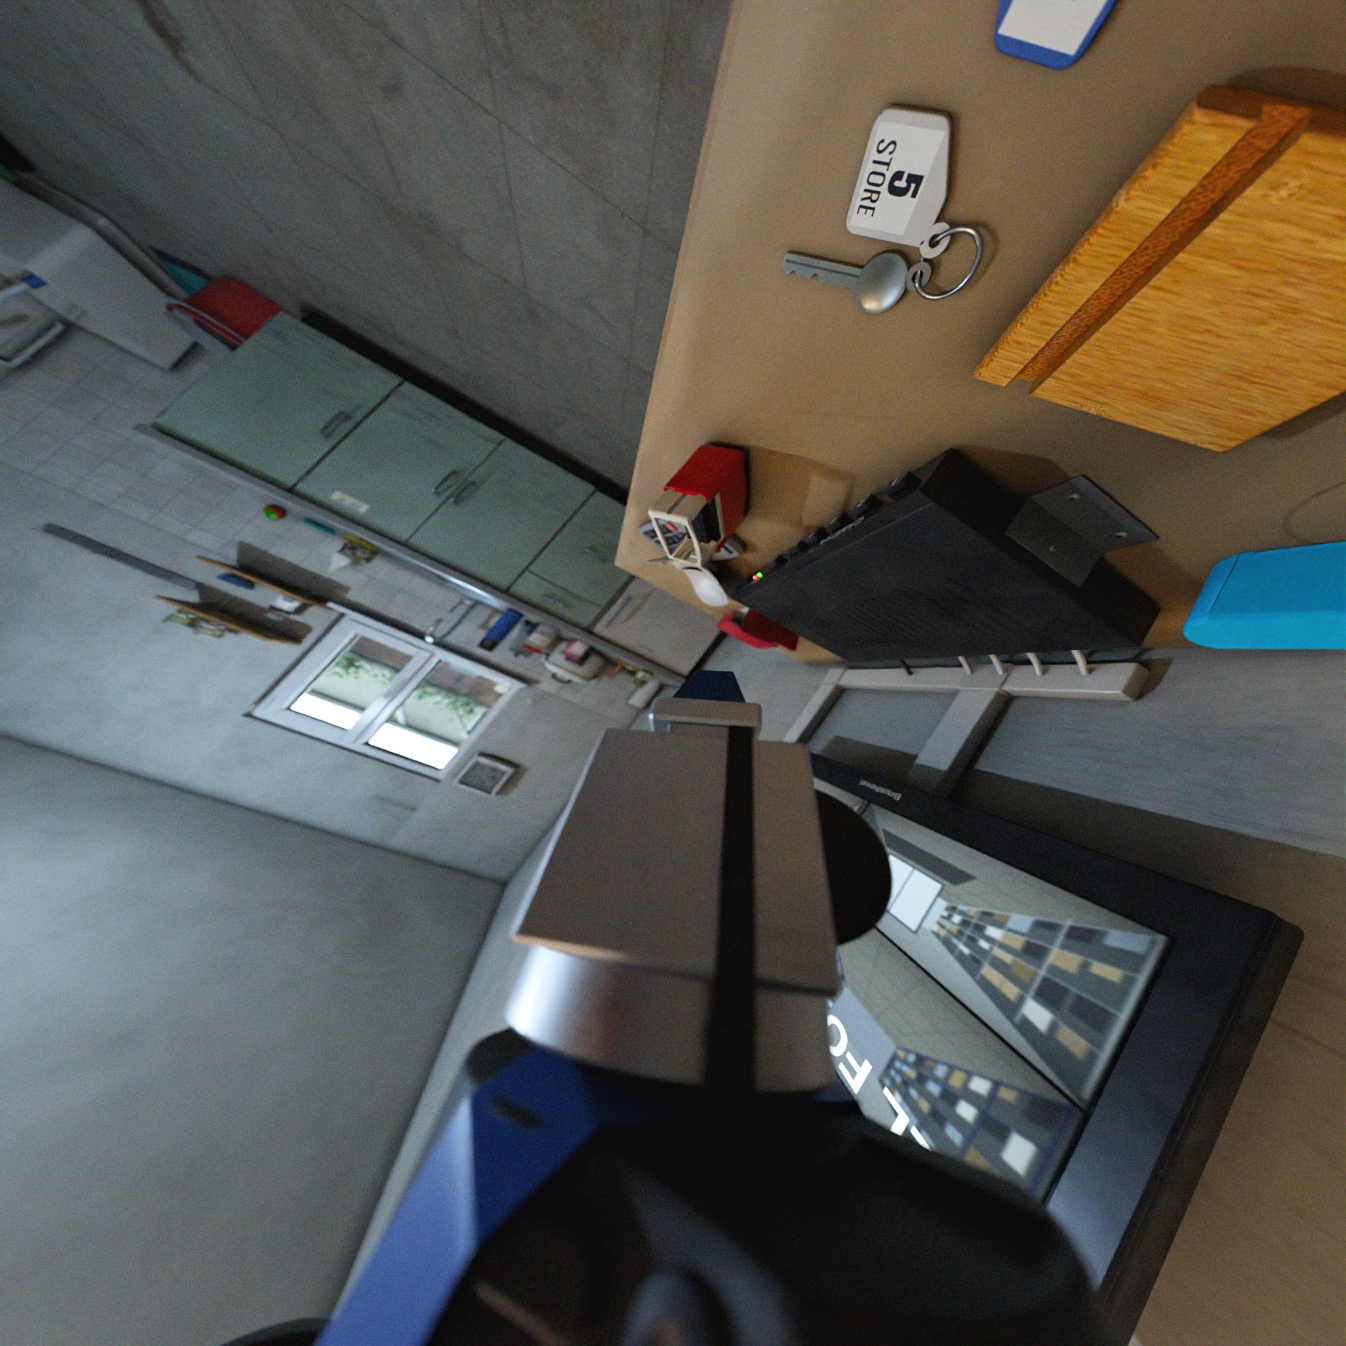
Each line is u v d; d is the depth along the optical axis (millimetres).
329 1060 1004
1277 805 221
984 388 192
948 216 144
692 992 63
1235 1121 174
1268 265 117
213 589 1731
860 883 88
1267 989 162
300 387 1289
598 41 509
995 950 226
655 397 289
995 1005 211
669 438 326
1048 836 243
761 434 280
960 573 272
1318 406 150
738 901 71
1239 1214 161
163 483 1678
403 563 1750
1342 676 233
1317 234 109
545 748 2085
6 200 1238
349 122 726
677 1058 57
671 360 253
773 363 226
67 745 1621
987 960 226
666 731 119
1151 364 148
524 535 1465
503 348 1124
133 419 1651
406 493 1368
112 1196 686
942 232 146
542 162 659
